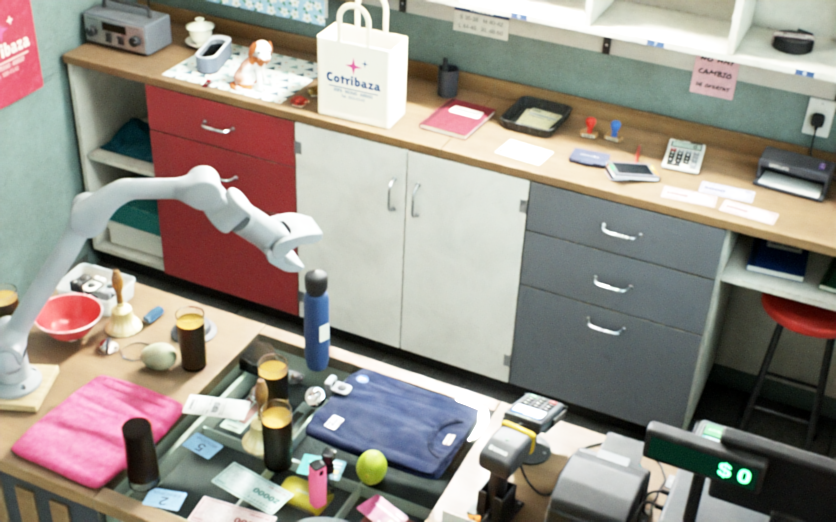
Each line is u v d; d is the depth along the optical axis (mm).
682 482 1934
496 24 3596
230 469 2181
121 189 2132
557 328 3529
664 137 3503
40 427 2229
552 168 3305
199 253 4060
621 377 3516
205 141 3780
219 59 3783
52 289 2221
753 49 3084
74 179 4139
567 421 3721
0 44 3538
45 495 2190
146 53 3862
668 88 3456
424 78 3794
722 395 3863
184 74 3766
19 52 3625
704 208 3140
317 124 3538
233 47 3973
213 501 2109
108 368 2425
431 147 3394
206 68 3756
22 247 3976
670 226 3178
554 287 3456
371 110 3470
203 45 3824
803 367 3725
